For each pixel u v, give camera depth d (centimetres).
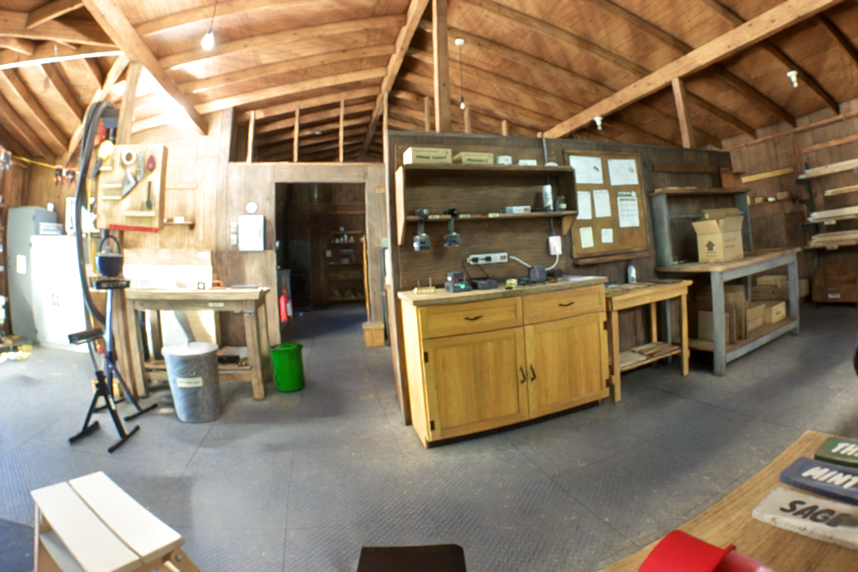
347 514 129.5
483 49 430.6
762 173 498.7
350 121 683.0
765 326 298.8
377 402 267.6
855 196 369.9
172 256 382.4
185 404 195.9
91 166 367.8
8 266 252.2
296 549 100.6
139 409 187.0
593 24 374.1
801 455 30.8
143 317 260.8
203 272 394.3
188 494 117.9
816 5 230.5
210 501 118.1
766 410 182.5
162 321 346.9
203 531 95.6
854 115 363.2
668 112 520.2
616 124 571.2
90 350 148.6
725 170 378.3
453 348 202.3
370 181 518.2
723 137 556.3
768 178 491.2
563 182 287.9
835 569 13.1
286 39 346.8
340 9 349.4
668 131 577.9
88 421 137.0
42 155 331.0
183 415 194.8
